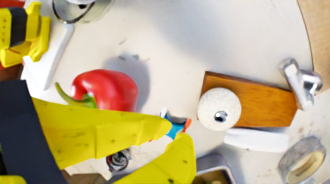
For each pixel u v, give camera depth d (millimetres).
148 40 153
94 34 165
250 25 117
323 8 66
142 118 57
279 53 117
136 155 232
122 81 130
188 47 145
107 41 165
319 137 128
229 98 102
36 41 154
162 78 166
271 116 134
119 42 162
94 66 184
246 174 192
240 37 125
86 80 118
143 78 173
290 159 138
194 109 171
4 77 1084
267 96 124
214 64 145
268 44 118
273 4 98
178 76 161
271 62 124
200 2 122
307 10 80
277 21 104
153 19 142
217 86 128
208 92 114
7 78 1159
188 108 173
